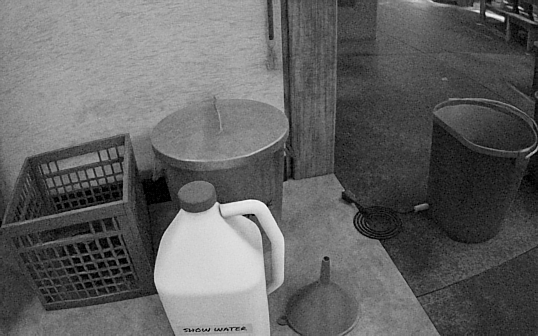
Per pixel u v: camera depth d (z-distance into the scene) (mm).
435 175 1035
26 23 815
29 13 803
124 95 1020
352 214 1136
